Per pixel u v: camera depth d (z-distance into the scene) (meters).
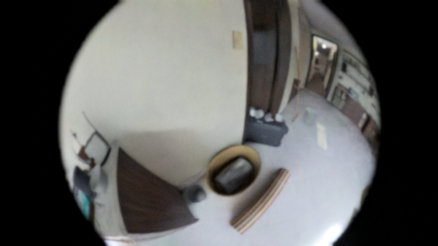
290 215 0.514
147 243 0.289
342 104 1.313
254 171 0.844
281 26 0.595
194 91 0.449
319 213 0.366
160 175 0.584
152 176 0.468
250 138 1.158
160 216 0.261
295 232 0.347
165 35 0.218
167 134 0.474
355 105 0.789
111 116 0.232
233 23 0.320
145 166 0.464
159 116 0.398
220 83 0.517
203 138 0.676
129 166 0.298
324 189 0.540
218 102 0.586
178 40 0.262
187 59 0.337
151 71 0.275
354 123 0.972
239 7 0.251
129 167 0.294
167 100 0.386
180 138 0.546
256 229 0.507
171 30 0.217
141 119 0.343
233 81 0.565
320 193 0.534
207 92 0.499
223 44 0.381
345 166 0.547
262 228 0.501
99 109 0.175
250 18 0.321
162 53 0.260
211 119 0.627
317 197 0.521
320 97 2.114
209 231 0.538
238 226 0.474
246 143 1.226
